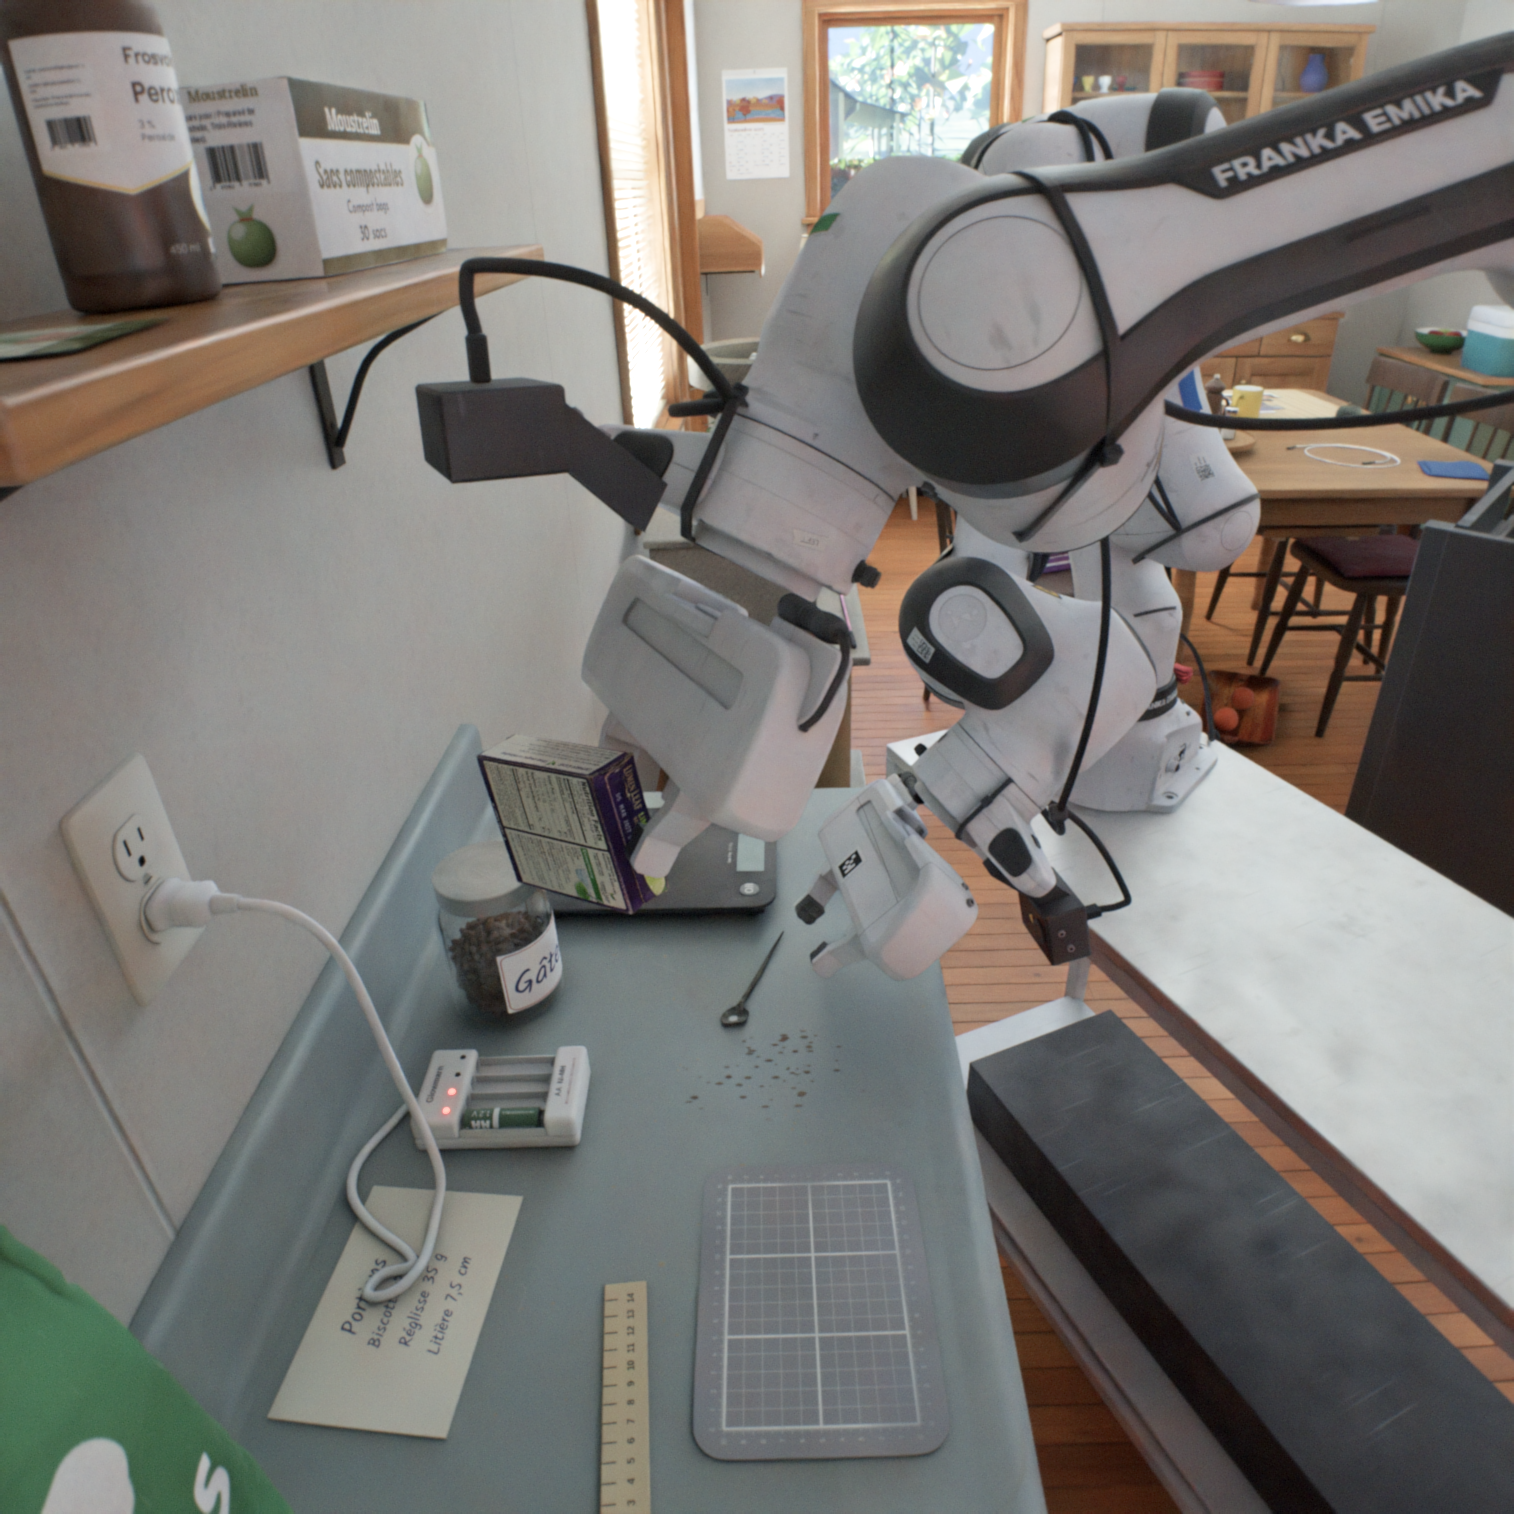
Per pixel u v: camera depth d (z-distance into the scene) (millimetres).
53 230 386
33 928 430
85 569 469
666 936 859
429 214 642
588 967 828
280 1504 314
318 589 716
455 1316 568
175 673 542
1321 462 2486
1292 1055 811
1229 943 932
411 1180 652
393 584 856
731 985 804
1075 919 758
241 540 612
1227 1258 1131
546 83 1438
